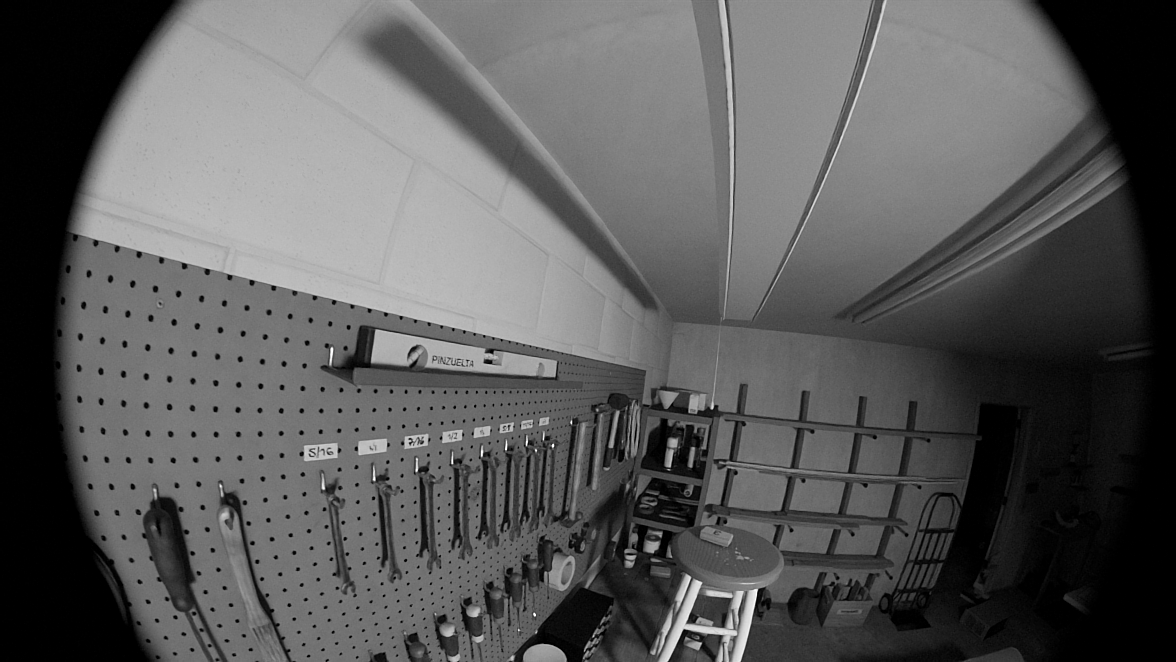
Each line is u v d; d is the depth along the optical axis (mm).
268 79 132
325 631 210
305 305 242
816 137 211
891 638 1205
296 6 108
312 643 185
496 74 423
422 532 407
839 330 1957
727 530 844
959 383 1687
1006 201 309
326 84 199
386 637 300
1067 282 327
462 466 455
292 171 204
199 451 127
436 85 347
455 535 478
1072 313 415
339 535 244
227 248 158
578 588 1149
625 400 1209
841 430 1878
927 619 1217
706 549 730
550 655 671
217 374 152
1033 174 196
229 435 161
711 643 887
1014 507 1179
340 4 154
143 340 76
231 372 166
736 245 483
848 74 134
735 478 2369
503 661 592
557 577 750
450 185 432
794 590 2012
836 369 2172
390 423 362
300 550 216
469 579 505
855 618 1503
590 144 630
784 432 2275
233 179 143
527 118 550
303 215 232
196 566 89
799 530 2104
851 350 2137
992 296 710
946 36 129
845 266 972
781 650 1454
